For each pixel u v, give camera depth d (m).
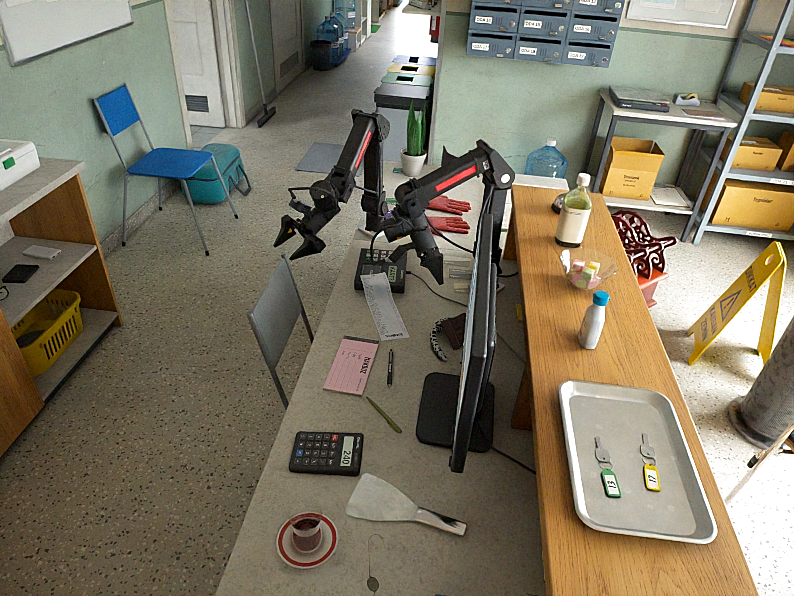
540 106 3.637
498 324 1.553
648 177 3.460
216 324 2.658
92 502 1.856
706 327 2.608
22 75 2.327
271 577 0.945
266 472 1.118
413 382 1.350
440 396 1.297
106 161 2.996
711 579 0.722
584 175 1.336
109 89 2.940
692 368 2.578
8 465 1.952
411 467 1.148
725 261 3.410
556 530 0.772
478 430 1.219
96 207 2.959
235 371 2.407
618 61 3.416
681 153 3.691
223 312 2.736
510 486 1.122
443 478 1.129
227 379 2.365
